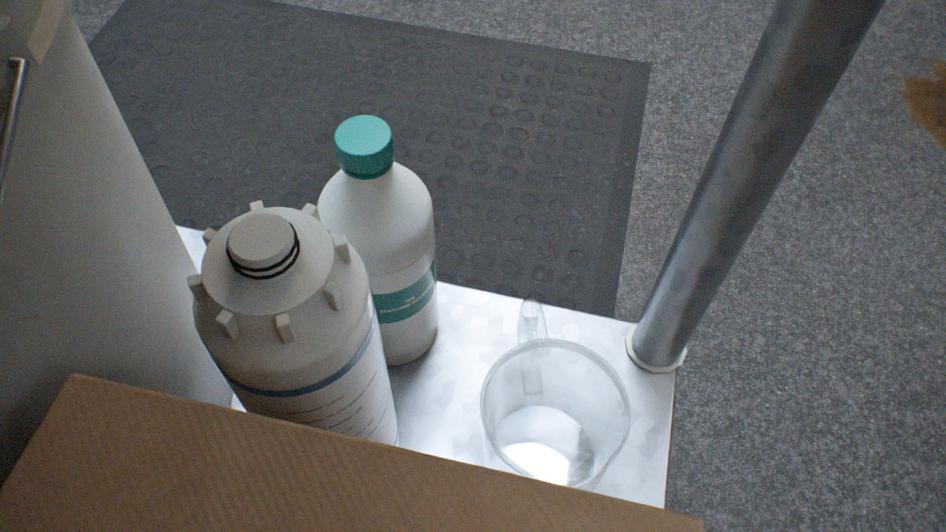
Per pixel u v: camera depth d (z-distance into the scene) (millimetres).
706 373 838
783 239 950
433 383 559
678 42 1183
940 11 1229
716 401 818
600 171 1010
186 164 1017
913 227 962
